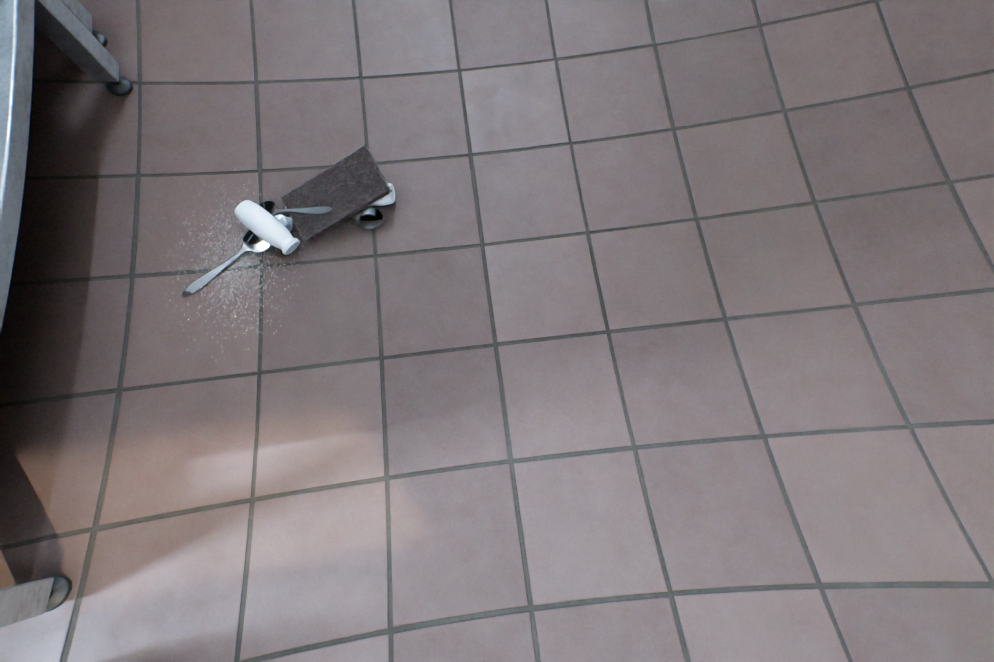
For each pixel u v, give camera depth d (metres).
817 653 0.732
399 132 1.004
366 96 1.030
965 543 0.777
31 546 0.776
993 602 0.757
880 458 0.810
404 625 0.737
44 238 0.925
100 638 0.740
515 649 0.727
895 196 0.950
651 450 0.809
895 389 0.843
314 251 0.922
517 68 1.052
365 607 0.742
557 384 0.842
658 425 0.821
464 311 0.884
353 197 0.897
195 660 0.729
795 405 0.833
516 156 0.987
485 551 0.763
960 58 1.034
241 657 0.728
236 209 0.878
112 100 1.014
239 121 1.007
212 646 0.733
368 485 0.792
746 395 0.838
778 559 0.764
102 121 1.000
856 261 0.912
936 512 0.788
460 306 0.888
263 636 0.735
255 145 0.991
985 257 0.913
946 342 0.867
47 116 1.000
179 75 1.036
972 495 0.797
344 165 0.903
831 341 0.867
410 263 0.915
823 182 0.961
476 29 1.081
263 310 0.885
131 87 1.020
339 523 0.776
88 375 0.850
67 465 0.808
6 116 0.763
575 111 1.019
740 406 0.832
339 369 0.851
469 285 0.901
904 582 0.762
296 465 0.803
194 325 0.876
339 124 1.008
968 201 0.944
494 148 0.993
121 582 0.759
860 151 0.980
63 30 0.902
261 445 0.813
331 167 0.907
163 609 0.748
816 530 0.777
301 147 0.991
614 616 0.739
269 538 0.771
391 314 0.883
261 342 0.868
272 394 0.838
